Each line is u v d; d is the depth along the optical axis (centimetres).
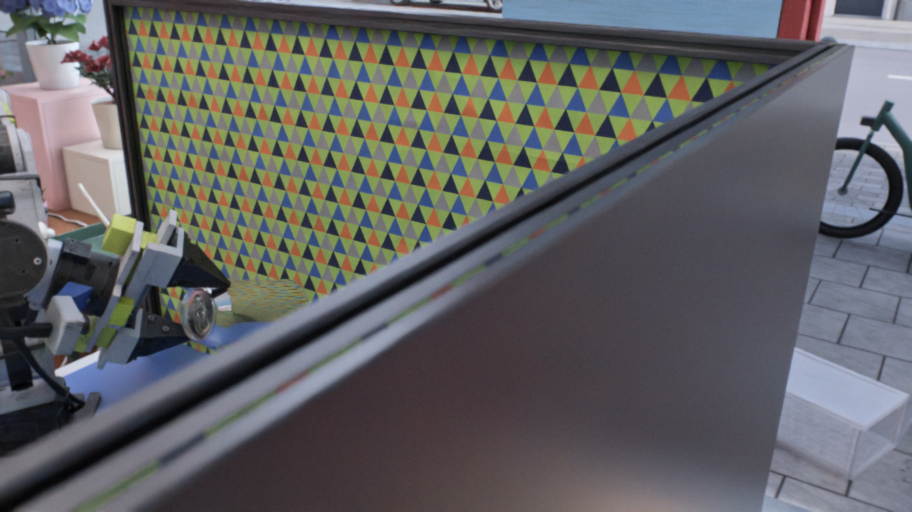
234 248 115.2
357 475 14.5
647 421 32.2
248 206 110.8
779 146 44.5
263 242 111.4
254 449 11.9
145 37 112.0
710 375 41.7
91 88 227.1
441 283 17.3
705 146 30.7
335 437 13.7
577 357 23.4
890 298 325.8
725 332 42.7
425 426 16.3
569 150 81.2
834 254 372.4
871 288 334.8
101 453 11.8
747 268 44.2
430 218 93.8
